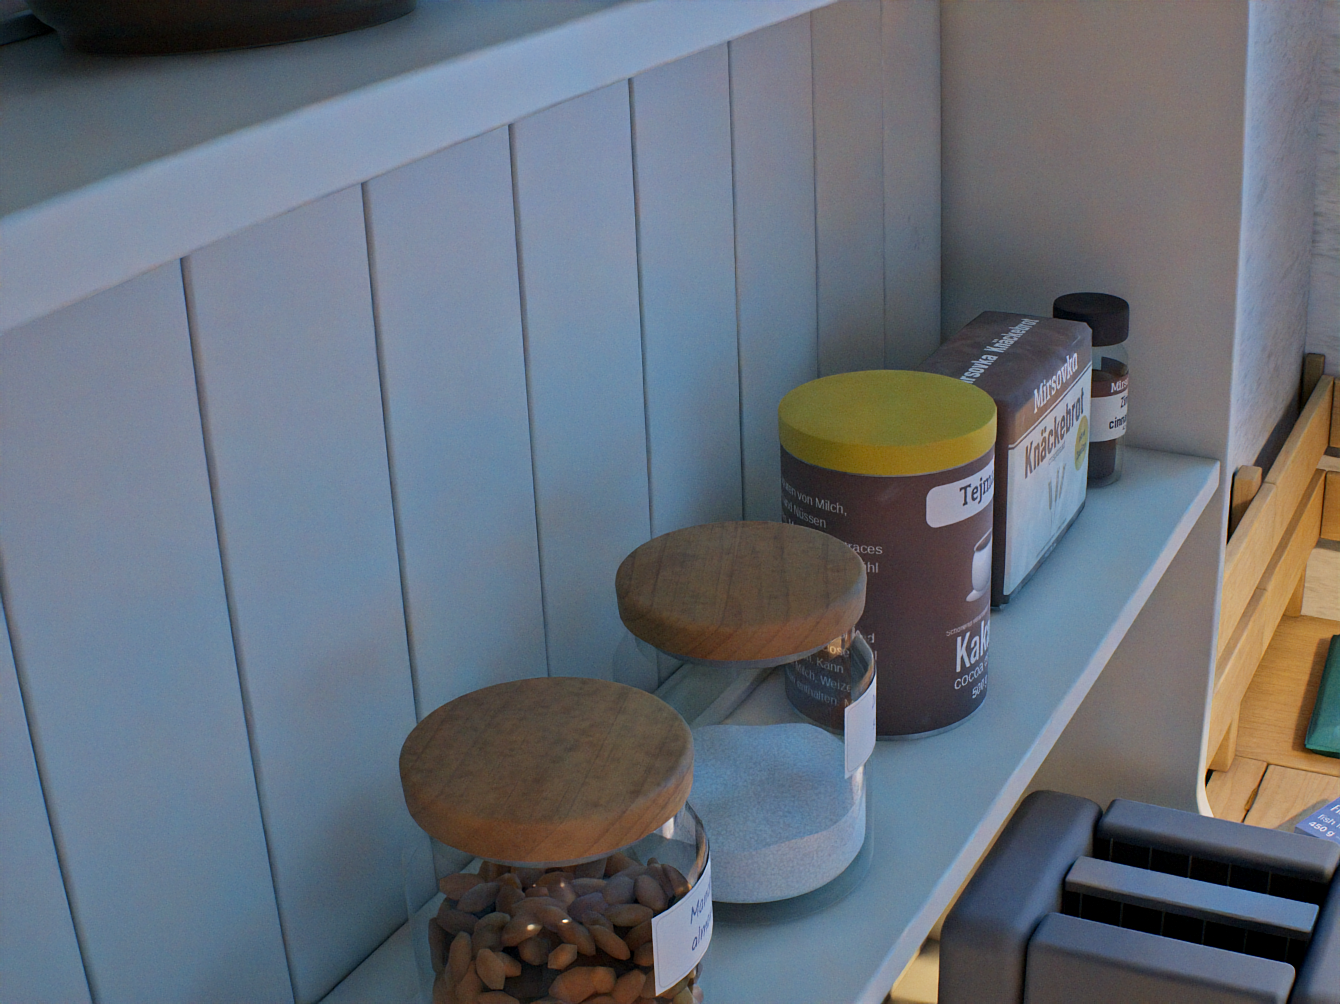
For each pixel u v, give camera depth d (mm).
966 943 1077
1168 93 1065
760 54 904
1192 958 1030
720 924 732
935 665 841
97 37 403
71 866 567
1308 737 2410
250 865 649
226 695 625
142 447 570
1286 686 2575
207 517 603
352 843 703
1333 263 2568
